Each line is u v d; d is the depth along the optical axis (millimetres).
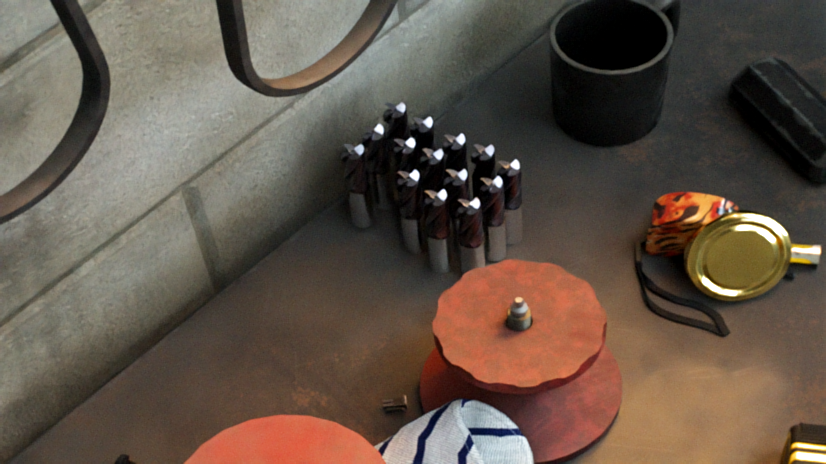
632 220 1172
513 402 1048
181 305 1156
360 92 1160
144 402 1107
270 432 988
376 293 1148
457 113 1242
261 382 1111
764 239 1104
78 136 825
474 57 1253
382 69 1163
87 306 1068
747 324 1114
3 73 875
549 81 1255
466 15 1205
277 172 1143
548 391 1049
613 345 1111
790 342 1104
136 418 1100
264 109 1080
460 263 1138
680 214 1108
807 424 1002
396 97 1202
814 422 1066
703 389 1086
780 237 1105
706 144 1210
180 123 1020
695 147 1208
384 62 1159
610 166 1203
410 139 1114
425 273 1156
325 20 1069
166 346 1132
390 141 1160
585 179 1197
